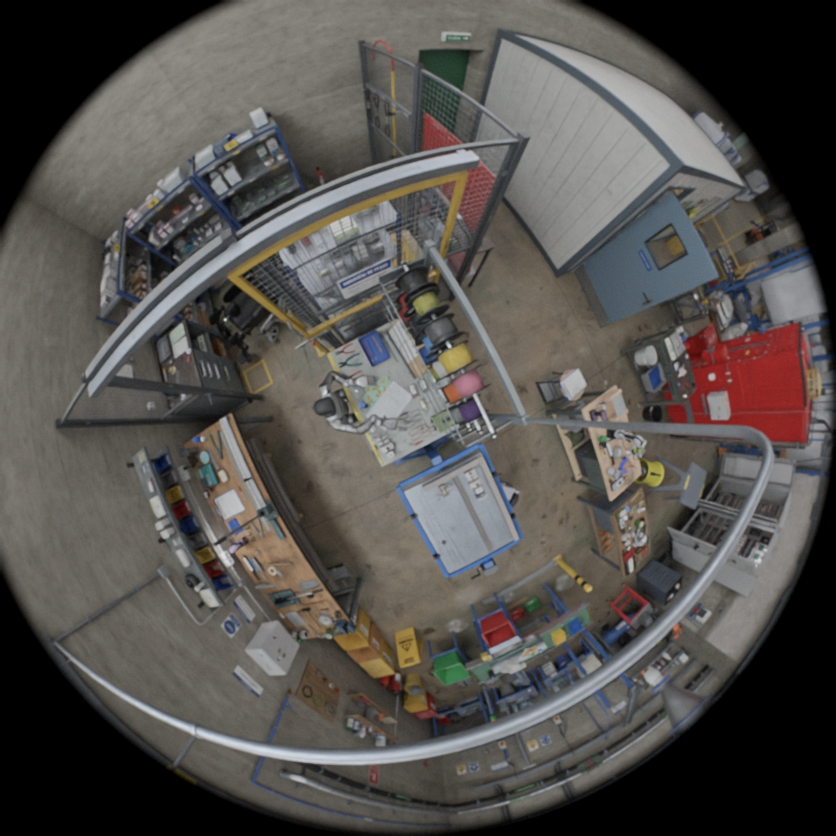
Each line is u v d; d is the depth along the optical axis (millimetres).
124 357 834
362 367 2198
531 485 3030
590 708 1610
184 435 2239
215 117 1132
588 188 1796
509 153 942
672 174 851
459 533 2122
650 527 2988
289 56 857
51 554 405
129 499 1262
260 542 2116
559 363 3088
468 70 1570
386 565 2990
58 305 850
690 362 2423
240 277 986
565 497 3021
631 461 2205
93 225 1107
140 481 1442
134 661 507
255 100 1190
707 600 1473
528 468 3038
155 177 1287
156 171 1236
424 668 2906
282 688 1374
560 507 3016
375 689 2397
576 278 3138
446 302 3114
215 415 2705
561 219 2439
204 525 1943
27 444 481
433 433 2178
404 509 3020
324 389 1948
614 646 2550
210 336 2744
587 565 2975
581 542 2993
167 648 812
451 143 1347
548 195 2367
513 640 2191
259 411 3063
